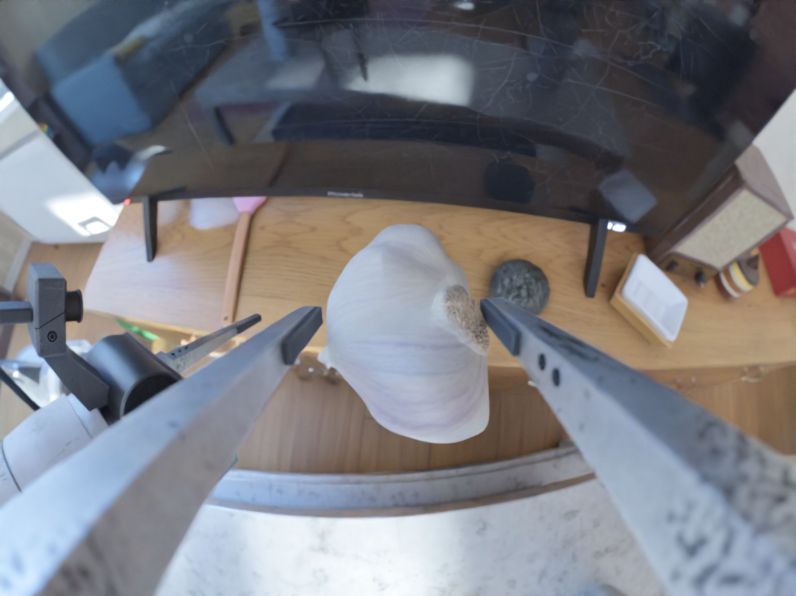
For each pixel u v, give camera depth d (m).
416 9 0.175
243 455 0.789
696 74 0.152
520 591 0.283
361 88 0.250
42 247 1.129
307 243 0.448
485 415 0.084
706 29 0.111
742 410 0.757
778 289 0.393
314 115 0.281
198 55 0.203
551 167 0.310
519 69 0.211
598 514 0.319
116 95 0.222
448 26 0.186
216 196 0.412
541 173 0.321
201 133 0.297
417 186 0.373
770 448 0.663
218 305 0.412
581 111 0.234
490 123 0.272
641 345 0.379
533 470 0.639
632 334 0.386
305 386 0.872
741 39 0.098
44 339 0.079
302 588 0.291
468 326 0.084
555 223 0.459
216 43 0.195
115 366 0.127
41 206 0.692
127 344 0.147
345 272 0.088
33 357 0.555
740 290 0.366
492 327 0.085
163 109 0.256
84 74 0.182
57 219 0.778
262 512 0.337
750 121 0.159
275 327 0.076
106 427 0.110
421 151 0.319
